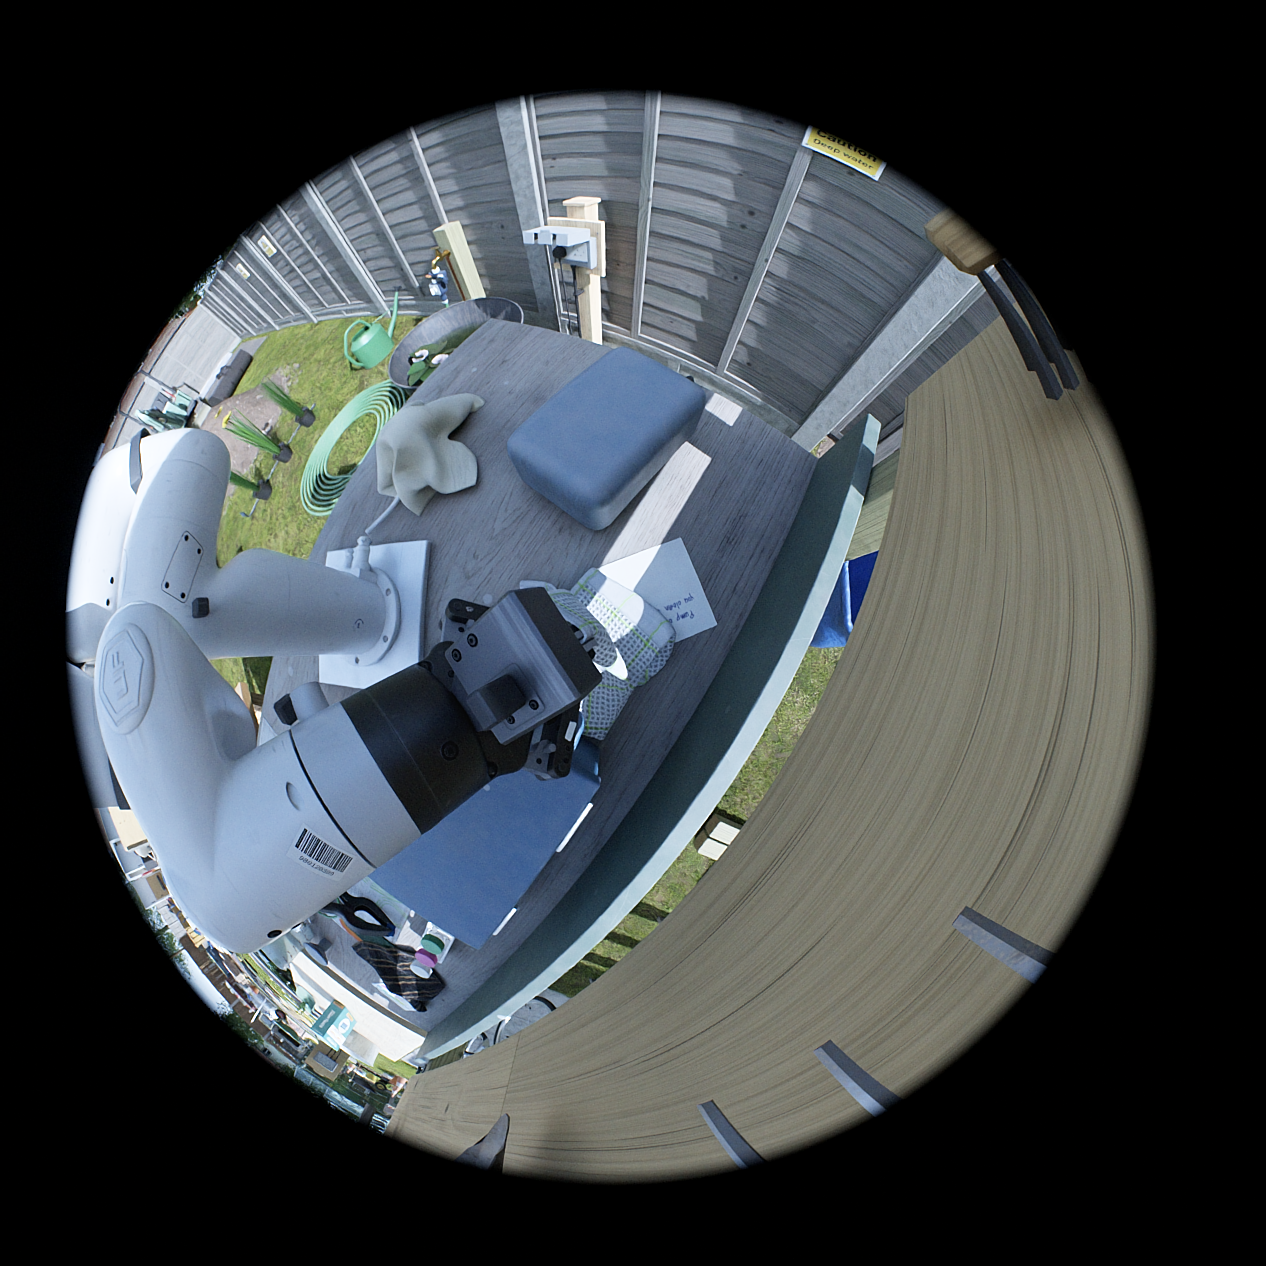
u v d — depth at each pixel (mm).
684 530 353
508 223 562
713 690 328
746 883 130
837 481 266
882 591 152
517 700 101
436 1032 283
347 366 1279
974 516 88
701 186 275
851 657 158
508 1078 91
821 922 76
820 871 96
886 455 1068
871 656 141
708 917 133
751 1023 58
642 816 298
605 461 257
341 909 278
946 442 114
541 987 220
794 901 96
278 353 1306
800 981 61
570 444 257
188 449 57
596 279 779
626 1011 112
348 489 356
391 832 97
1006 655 58
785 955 77
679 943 134
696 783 240
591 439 258
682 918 150
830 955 61
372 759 99
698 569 352
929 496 128
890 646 129
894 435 938
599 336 1115
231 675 1222
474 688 112
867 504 236
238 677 1220
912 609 122
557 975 221
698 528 353
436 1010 328
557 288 927
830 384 814
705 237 487
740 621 351
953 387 102
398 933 335
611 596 336
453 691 136
